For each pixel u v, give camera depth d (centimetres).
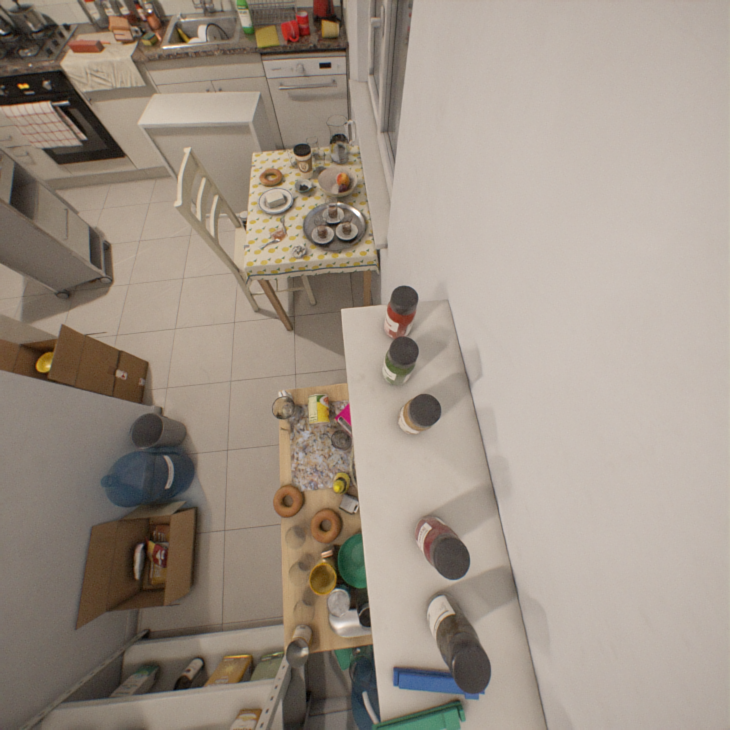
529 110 23.8
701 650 14.4
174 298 205.9
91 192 245.2
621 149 16.4
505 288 31.3
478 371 40.6
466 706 30.3
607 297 18.7
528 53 22.9
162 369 186.0
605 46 16.4
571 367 22.7
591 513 21.8
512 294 30.1
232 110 168.6
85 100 184.7
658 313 15.5
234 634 126.7
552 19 20.0
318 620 81.7
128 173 242.8
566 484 24.4
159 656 122.7
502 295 32.1
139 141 214.8
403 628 32.9
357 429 41.3
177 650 123.7
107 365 154.4
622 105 15.9
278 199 137.1
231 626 137.7
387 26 86.0
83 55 166.4
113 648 122.6
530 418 29.1
